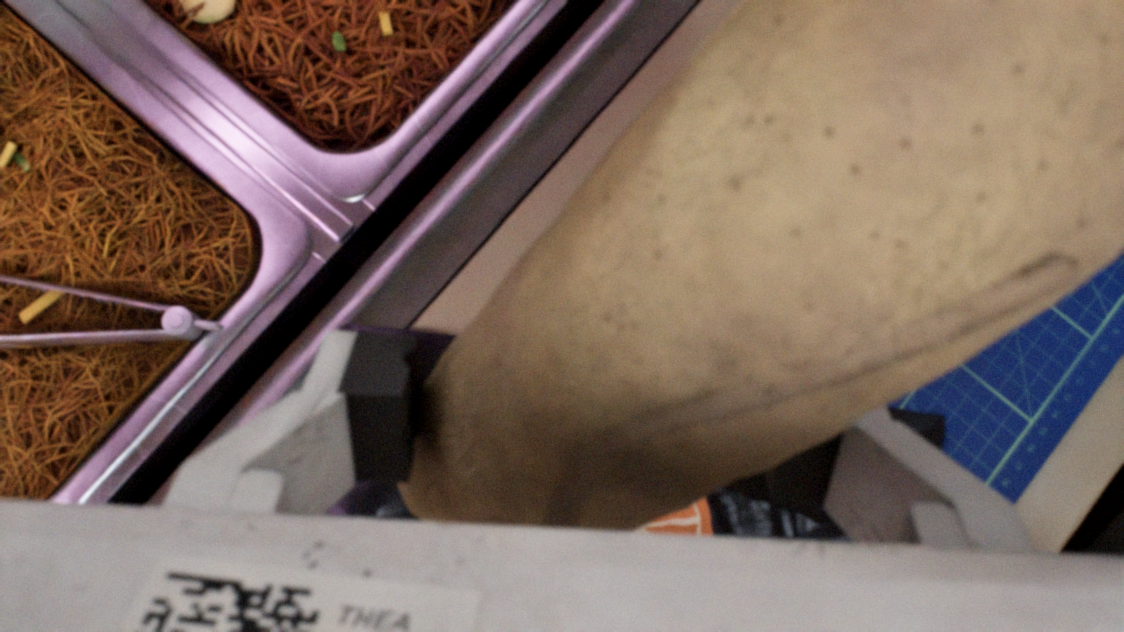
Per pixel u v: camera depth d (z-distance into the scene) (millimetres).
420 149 536
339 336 147
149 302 498
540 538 105
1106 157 74
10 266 512
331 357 143
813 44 76
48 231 505
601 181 105
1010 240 79
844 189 78
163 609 94
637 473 123
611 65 467
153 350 507
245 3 586
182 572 98
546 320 115
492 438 132
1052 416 432
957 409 432
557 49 670
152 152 543
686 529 418
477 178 447
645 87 459
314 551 101
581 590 98
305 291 527
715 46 88
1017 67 69
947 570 102
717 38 89
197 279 513
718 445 113
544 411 120
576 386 113
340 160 531
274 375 430
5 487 503
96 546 100
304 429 130
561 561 101
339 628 93
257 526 104
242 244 516
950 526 118
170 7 587
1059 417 433
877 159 75
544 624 95
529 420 123
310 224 526
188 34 575
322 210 521
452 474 146
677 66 461
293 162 530
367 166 531
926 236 78
